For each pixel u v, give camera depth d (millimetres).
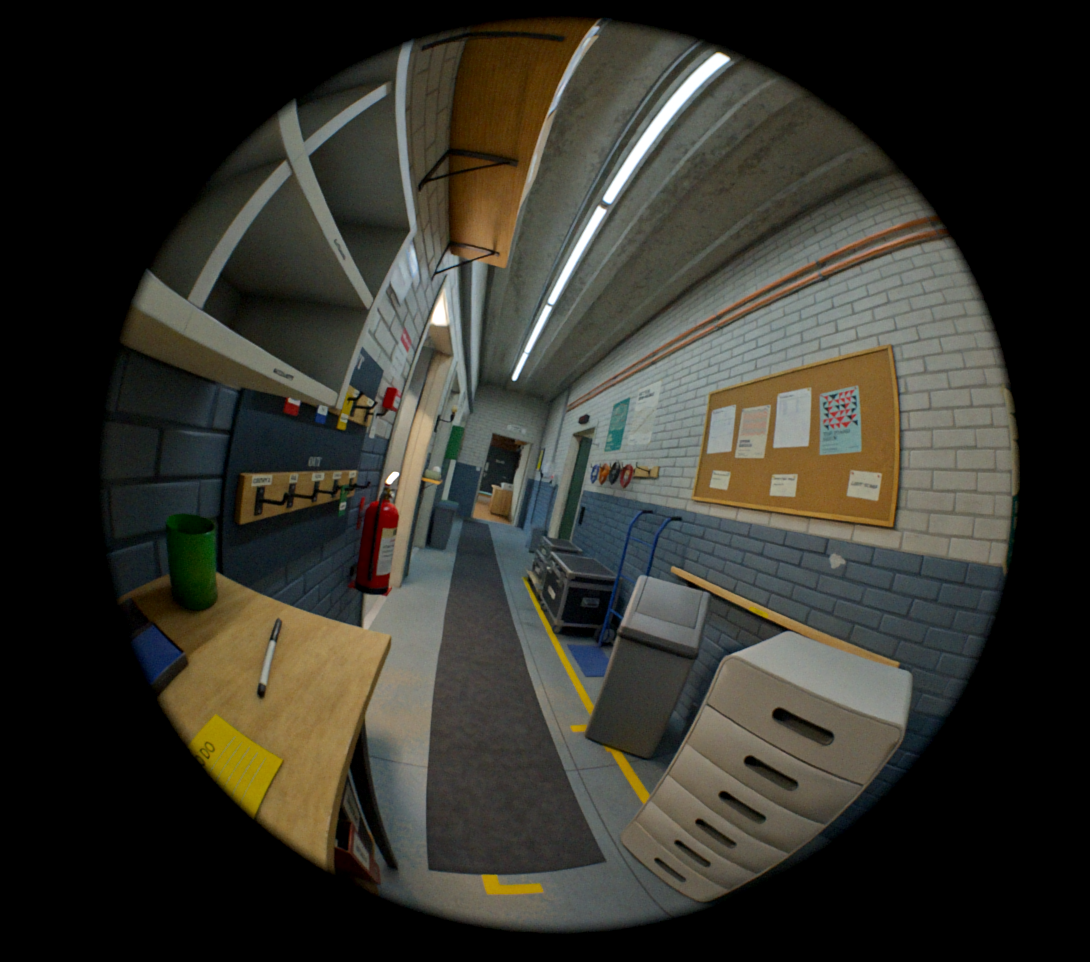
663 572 1998
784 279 1309
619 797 789
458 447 3965
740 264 1737
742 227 1432
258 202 75
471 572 3255
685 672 1052
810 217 1059
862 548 808
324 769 115
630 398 3144
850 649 674
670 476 2199
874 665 434
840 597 843
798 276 1233
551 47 211
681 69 433
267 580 493
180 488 219
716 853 292
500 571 3575
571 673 1748
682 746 582
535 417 7265
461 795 686
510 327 3982
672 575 1897
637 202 1587
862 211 665
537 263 2527
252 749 83
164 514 182
